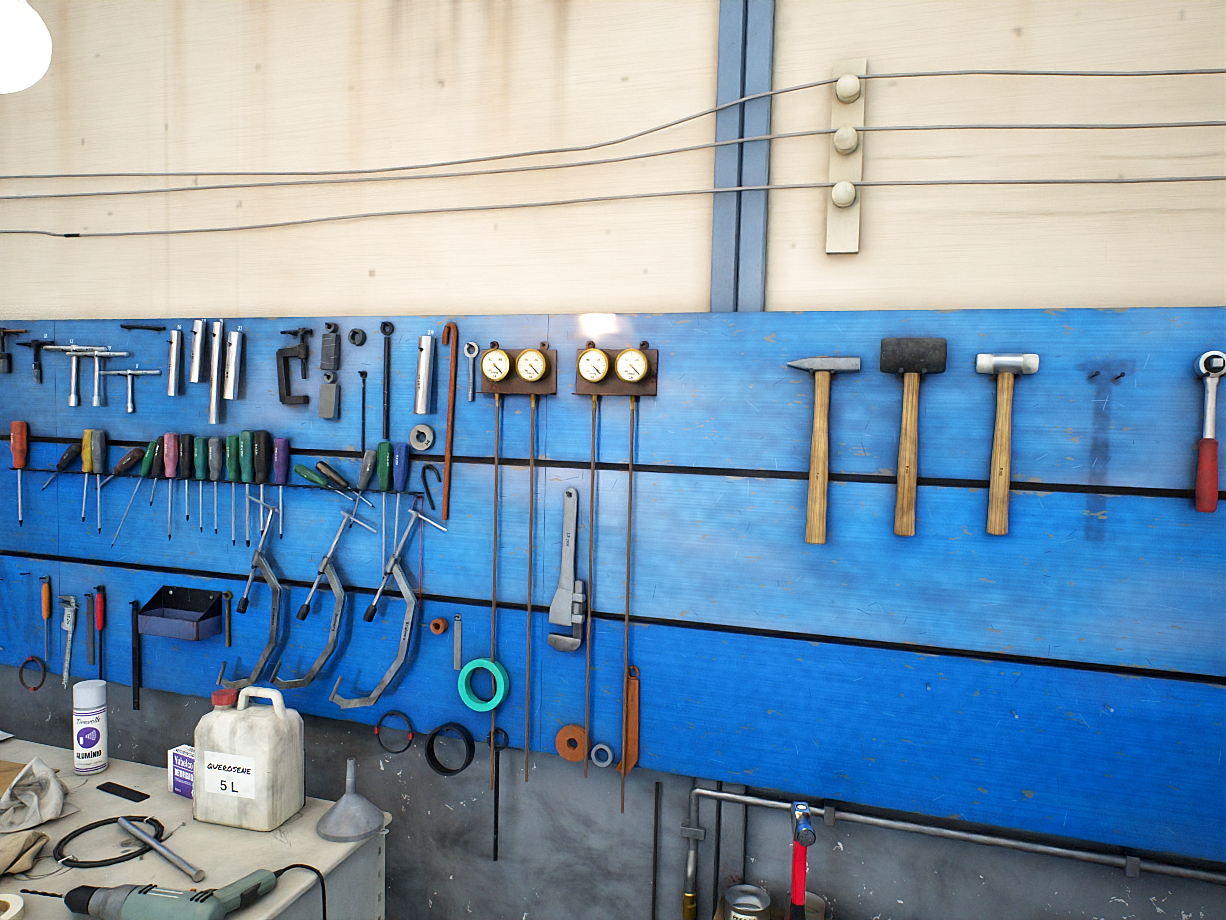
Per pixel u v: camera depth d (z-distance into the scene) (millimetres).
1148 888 1450
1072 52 1415
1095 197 1417
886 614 1505
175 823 1684
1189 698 1366
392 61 1812
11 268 2188
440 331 1750
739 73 1560
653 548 1633
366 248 1857
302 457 1873
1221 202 1362
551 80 1703
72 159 2103
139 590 2041
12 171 2168
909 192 1506
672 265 1647
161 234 2030
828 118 1542
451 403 1739
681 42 1617
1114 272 1414
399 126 1815
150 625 1938
